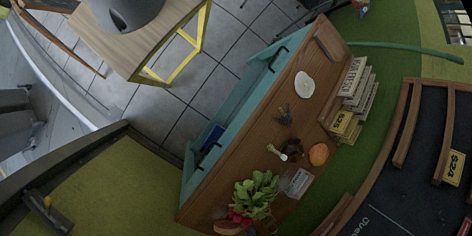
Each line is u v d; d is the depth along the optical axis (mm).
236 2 1029
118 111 1024
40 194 201
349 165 411
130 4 246
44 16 591
